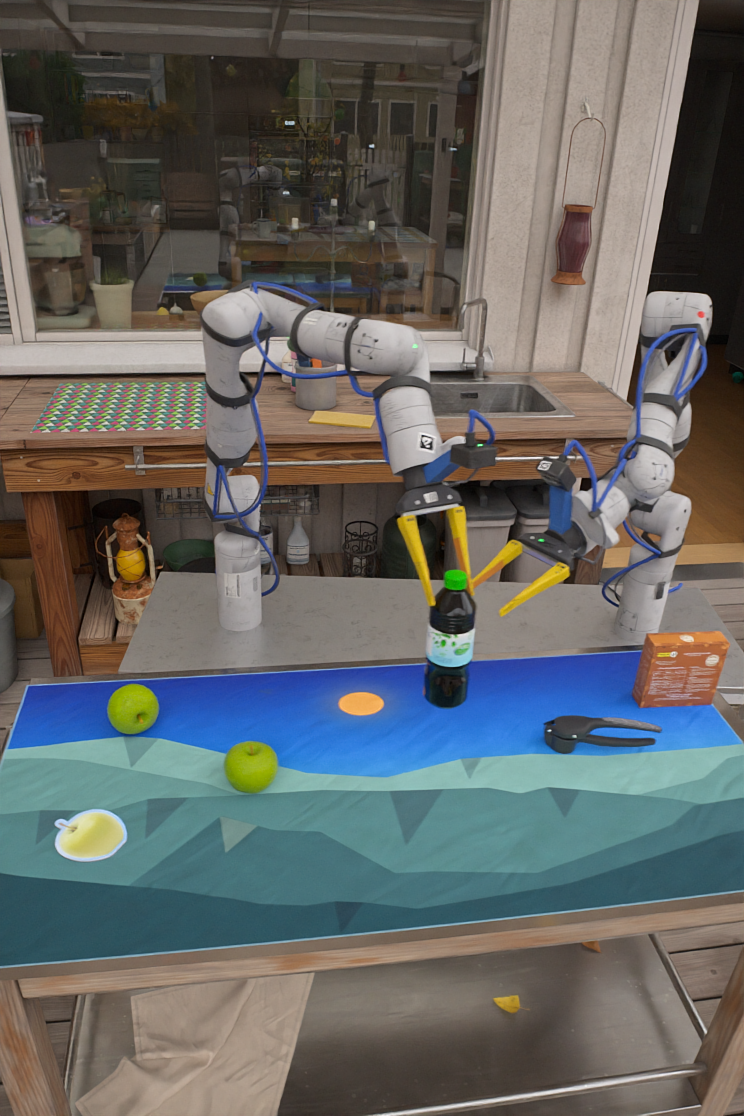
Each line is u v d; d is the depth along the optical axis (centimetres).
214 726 131.0
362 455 238.4
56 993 100.2
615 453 250.0
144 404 246.9
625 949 165.4
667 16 245.3
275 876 105.8
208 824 113.1
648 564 166.6
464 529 112.7
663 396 129.0
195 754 125.2
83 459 227.0
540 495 272.8
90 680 140.3
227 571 167.1
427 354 113.2
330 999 154.0
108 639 258.5
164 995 153.2
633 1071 143.4
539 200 268.7
